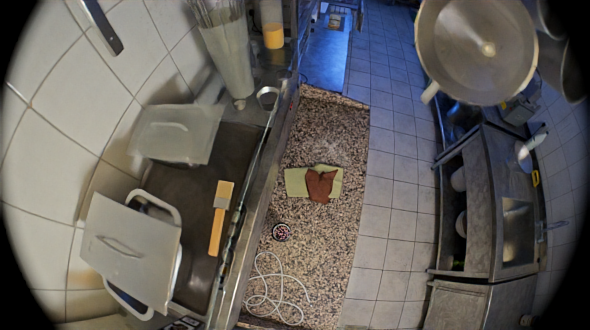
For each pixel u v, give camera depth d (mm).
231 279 572
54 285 172
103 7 245
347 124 1200
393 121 2195
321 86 1259
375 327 1262
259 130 567
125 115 436
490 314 570
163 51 510
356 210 975
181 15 521
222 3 714
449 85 208
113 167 420
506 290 617
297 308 765
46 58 158
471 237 1048
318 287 812
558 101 672
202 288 385
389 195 1817
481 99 171
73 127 275
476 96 179
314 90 1213
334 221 954
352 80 2476
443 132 1879
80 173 309
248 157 538
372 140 2083
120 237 264
